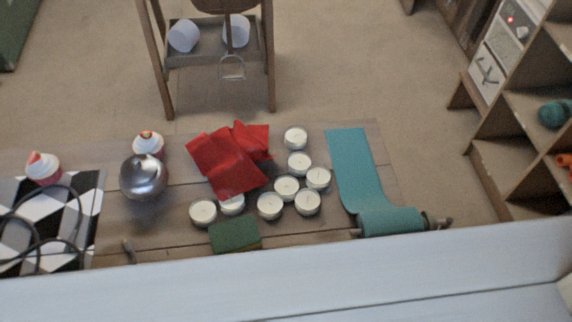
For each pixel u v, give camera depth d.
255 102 2.304
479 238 0.268
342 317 0.236
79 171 0.912
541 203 1.786
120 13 2.777
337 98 2.339
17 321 0.230
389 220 0.700
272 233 0.834
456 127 2.227
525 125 1.609
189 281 0.246
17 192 0.876
